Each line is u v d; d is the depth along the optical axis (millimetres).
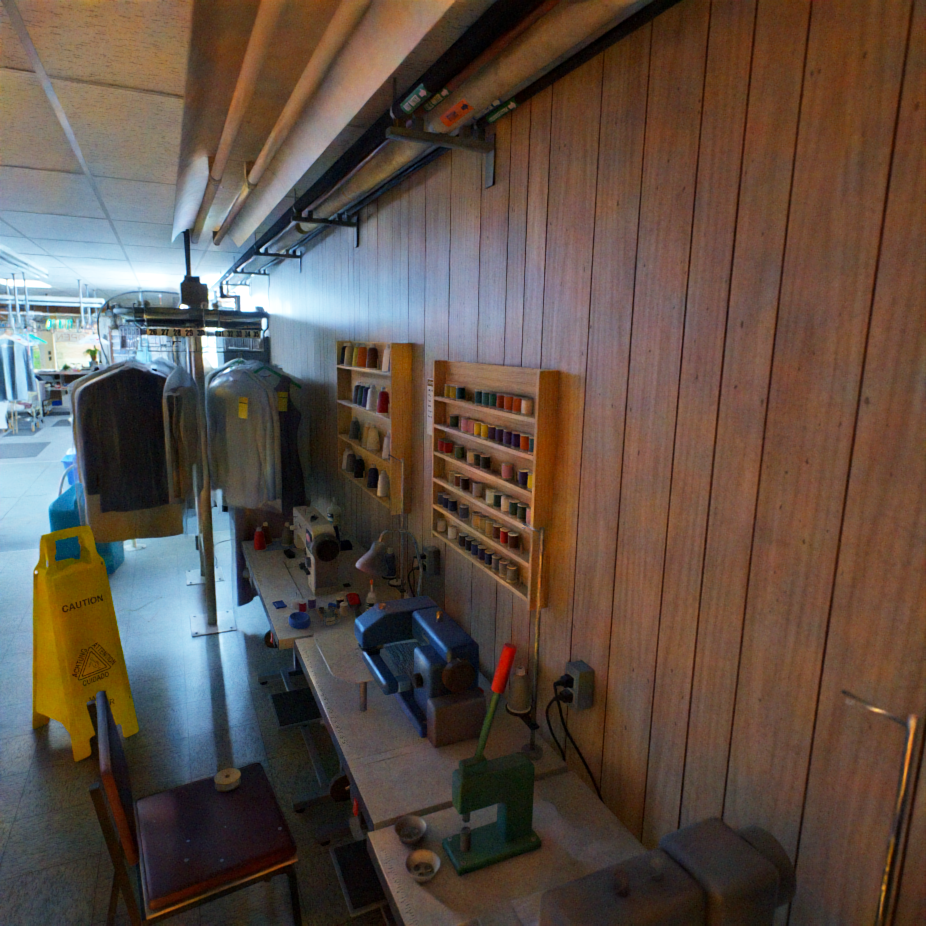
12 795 2540
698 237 1163
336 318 3611
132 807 1666
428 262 2332
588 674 1532
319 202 2842
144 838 1748
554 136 1557
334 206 2806
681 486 1240
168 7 1372
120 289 10045
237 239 2670
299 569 2936
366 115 2003
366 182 2364
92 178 2885
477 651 1735
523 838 1344
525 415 1676
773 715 1077
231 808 1858
